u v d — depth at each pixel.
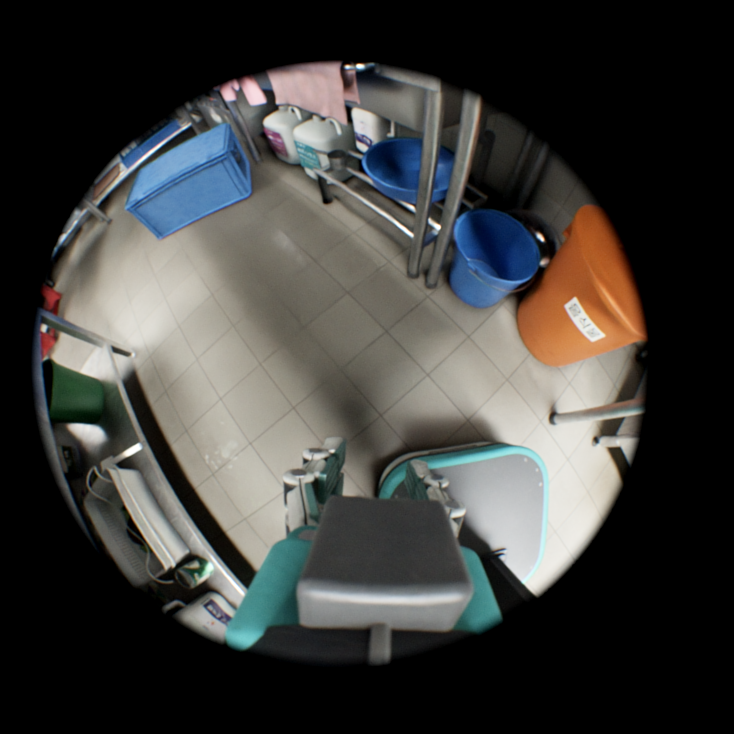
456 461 0.572
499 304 0.899
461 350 0.884
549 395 0.800
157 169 0.972
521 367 0.839
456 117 0.417
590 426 0.742
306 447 0.883
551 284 0.601
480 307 0.897
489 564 0.458
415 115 0.404
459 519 0.113
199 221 1.209
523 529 0.500
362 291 0.980
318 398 0.914
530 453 0.545
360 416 0.882
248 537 0.832
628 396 0.724
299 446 0.886
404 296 0.954
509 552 0.491
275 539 0.821
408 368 0.896
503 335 0.873
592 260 0.398
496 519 0.521
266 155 1.277
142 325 1.108
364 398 0.894
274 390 0.941
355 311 0.966
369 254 1.012
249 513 0.853
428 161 0.464
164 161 0.984
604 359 0.782
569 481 0.713
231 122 1.007
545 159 0.606
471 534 0.522
